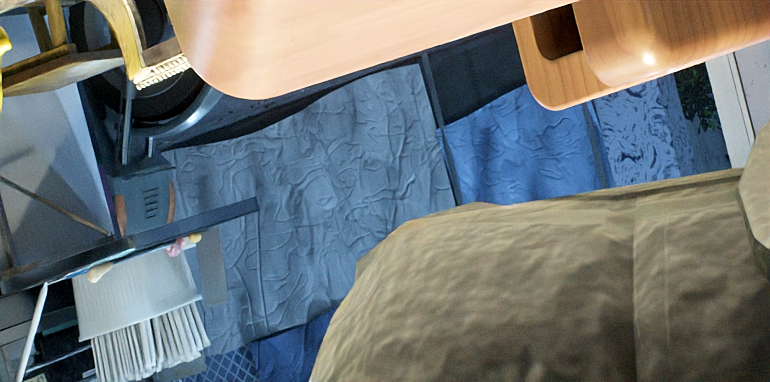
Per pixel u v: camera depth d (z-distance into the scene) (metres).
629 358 0.063
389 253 0.068
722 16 0.445
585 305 0.064
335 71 0.245
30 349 4.656
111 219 5.138
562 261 0.065
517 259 0.066
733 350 0.062
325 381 0.068
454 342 0.064
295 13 0.230
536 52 0.535
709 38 0.439
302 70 0.241
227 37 0.234
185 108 5.900
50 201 4.921
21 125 4.886
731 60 4.172
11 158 4.821
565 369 0.063
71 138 5.059
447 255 0.067
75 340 4.966
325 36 0.237
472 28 0.251
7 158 4.807
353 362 0.067
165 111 5.893
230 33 0.233
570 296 0.064
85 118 5.136
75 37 5.985
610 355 0.063
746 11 0.454
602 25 0.425
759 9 0.459
